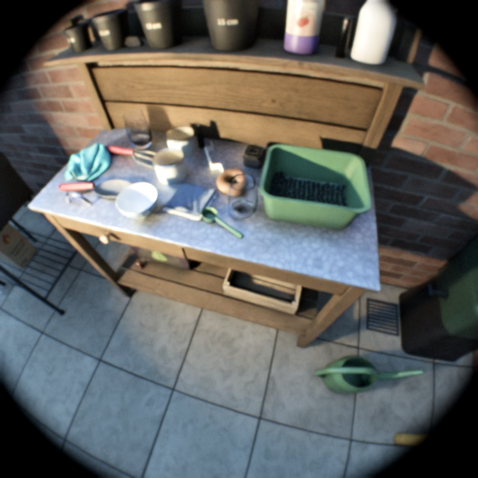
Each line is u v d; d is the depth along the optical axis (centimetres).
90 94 90.0
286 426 107.6
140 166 87.0
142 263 136.9
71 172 83.5
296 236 67.3
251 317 117.9
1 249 120.4
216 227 69.8
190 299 124.0
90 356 127.5
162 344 131.6
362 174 65.9
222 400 115.1
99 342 131.9
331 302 79.8
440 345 107.3
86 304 145.4
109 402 114.0
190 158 88.8
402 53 53.7
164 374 122.5
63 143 127.1
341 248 64.7
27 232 165.1
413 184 89.4
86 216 73.7
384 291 145.8
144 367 124.5
